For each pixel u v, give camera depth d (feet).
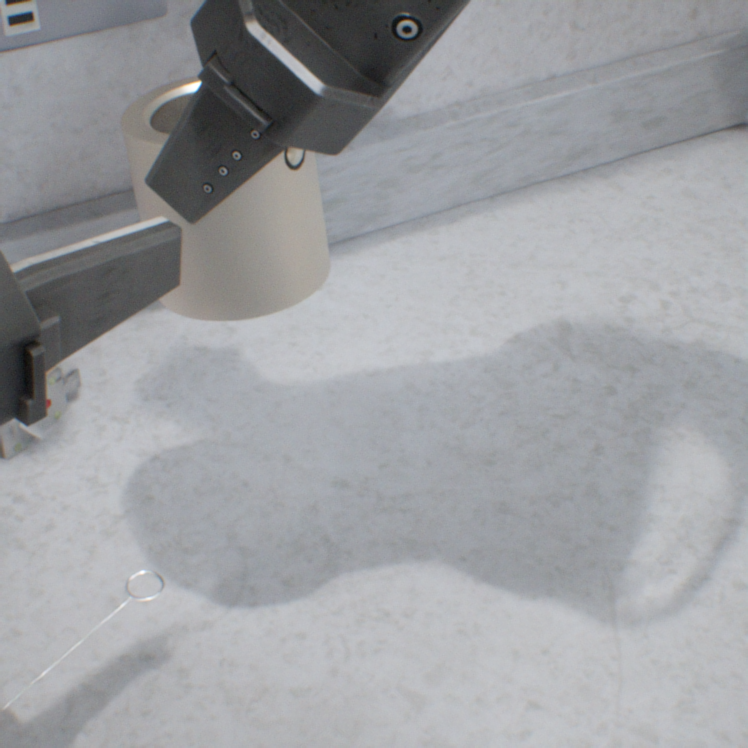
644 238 2.914
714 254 2.880
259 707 2.085
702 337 2.696
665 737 2.061
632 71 2.996
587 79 2.970
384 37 1.335
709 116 3.161
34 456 2.442
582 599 2.240
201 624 2.192
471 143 2.894
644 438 2.499
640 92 3.025
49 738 2.042
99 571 2.263
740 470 2.447
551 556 2.302
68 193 2.613
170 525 2.335
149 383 2.578
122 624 2.189
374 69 1.361
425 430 2.504
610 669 2.145
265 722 2.067
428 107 2.875
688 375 2.619
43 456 2.442
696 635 2.193
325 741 2.046
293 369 2.612
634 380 2.606
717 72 3.094
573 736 2.059
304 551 2.300
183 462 2.438
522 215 2.964
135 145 1.568
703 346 2.677
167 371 2.602
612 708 2.095
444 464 2.445
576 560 2.297
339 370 2.612
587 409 2.549
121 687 2.106
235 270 1.606
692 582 2.268
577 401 2.564
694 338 2.693
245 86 1.349
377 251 2.868
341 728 2.062
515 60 2.906
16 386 1.255
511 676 2.132
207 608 2.214
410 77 2.811
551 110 2.940
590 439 2.495
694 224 2.952
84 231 2.598
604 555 2.305
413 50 1.345
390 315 2.726
